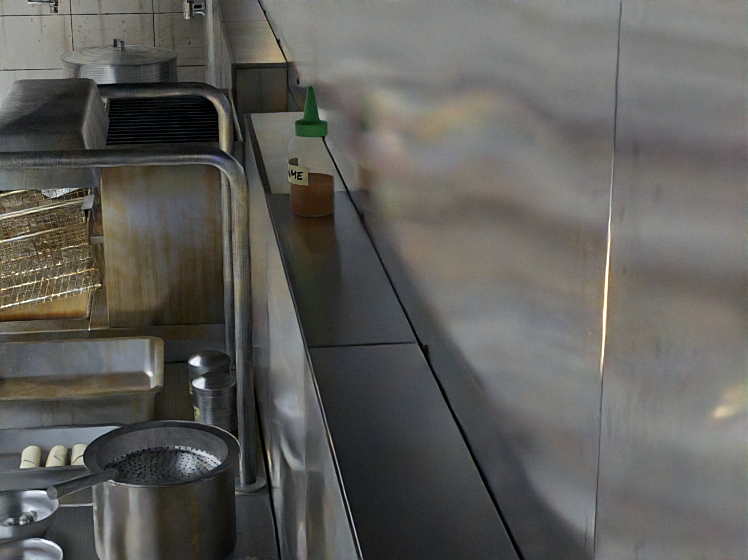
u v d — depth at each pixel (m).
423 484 1.174
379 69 1.687
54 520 2.086
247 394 2.138
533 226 0.983
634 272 0.768
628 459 0.793
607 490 0.835
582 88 0.852
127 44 5.547
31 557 1.951
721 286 0.645
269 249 1.959
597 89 0.822
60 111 2.165
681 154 0.689
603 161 0.816
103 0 5.486
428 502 1.144
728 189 0.632
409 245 1.522
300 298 1.609
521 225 1.017
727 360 0.641
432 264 1.387
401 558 1.060
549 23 0.920
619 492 0.812
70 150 2.006
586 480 0.879
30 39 5.493
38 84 2.367
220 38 3.601
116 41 5.263
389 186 1.647
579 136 0.862
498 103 1.073
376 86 1.718
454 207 1.264
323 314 1.559
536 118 0.962
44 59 5.522
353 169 1.981
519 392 1.046
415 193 1.469
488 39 1.098
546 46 0.929
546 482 0.978
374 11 1.708
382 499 1.149
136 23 5.528
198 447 2.059
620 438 0.806
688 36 0.673
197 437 2.057
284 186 2.070
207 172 2.574
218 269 2.630
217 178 2.579
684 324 0.695
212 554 1.955
